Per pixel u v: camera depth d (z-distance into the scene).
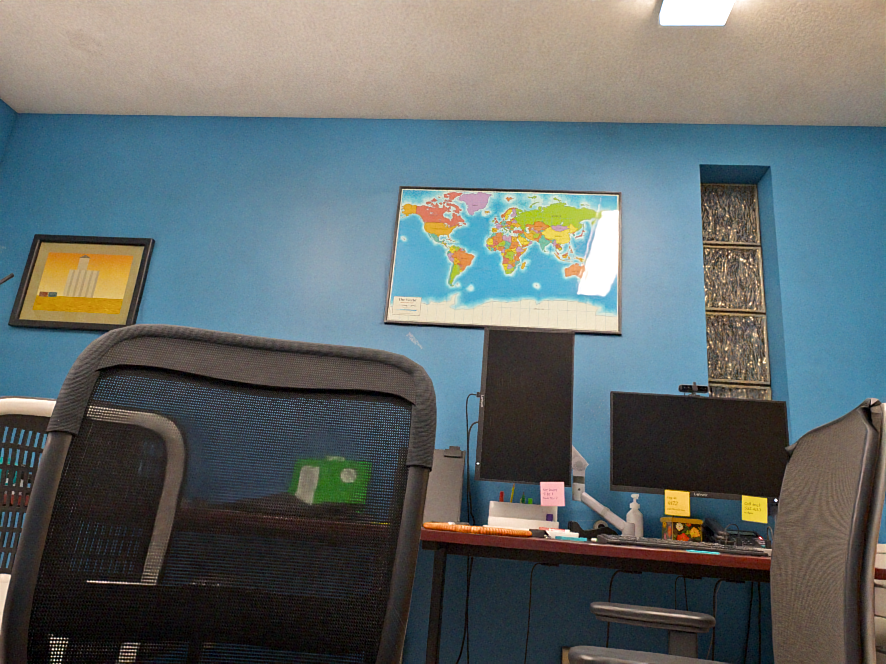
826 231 2.496
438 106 2.717
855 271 2.437
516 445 2.106
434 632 1.782
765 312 2.570
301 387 0.867
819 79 2.379
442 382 2.448
